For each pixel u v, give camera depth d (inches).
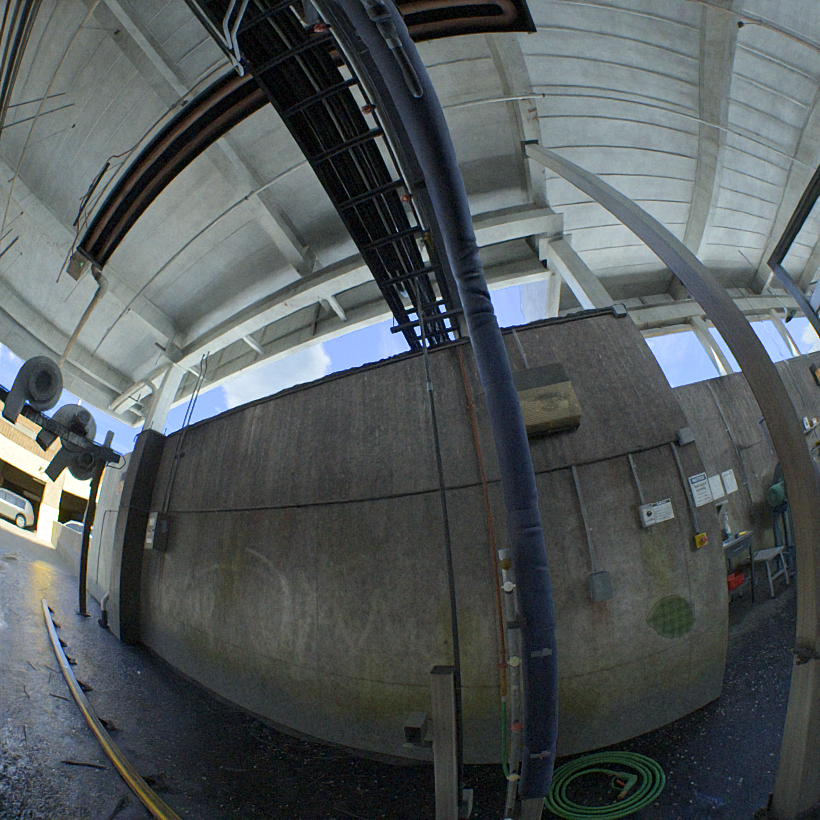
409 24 25.34
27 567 79.69
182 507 106.25
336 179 45.35
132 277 117.49
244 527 88.21
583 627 45.11
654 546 45.90
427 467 74.78
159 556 100.06
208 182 85.86
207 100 35.41
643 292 149.12
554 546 55.36
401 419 84.08
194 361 154.18
